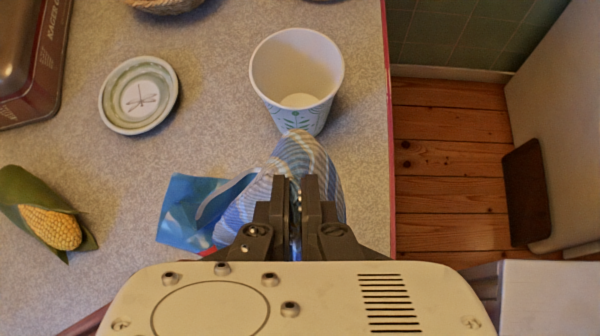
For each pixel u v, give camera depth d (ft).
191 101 1.567
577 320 1.238
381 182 1.469
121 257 1.416
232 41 1.633
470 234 4.057
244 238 0.481
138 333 0.297
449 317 0.318
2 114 1.426
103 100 1.509
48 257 1.418
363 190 1.463
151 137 1.533
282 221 0.517
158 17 1.680
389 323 0.308
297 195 0.613
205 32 1.649
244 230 0.505
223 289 0.352
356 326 0.305
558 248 3.468
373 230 1.425
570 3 2.852
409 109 4.423
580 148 2.951
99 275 1.399
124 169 1.503
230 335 0.294
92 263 1.411
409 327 0.305
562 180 3.249
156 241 1.362
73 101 1.587
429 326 0.307
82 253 1.421
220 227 0.912
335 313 0.320
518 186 3.983
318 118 1.318
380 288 0.355
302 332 0.298
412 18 3.548
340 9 1.663
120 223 1.449
